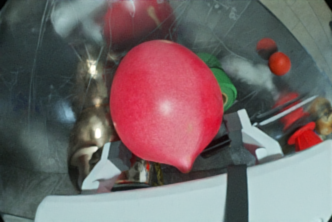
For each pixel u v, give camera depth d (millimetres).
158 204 93
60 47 147
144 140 119
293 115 402
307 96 345
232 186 84
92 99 208
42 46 139
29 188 281
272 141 101
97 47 159
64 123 227
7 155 247
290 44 210
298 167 78
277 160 86
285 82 279
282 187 75
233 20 169
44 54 146
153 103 111
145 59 122
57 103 198
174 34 169
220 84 201
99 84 194
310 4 1103
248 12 163
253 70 236
